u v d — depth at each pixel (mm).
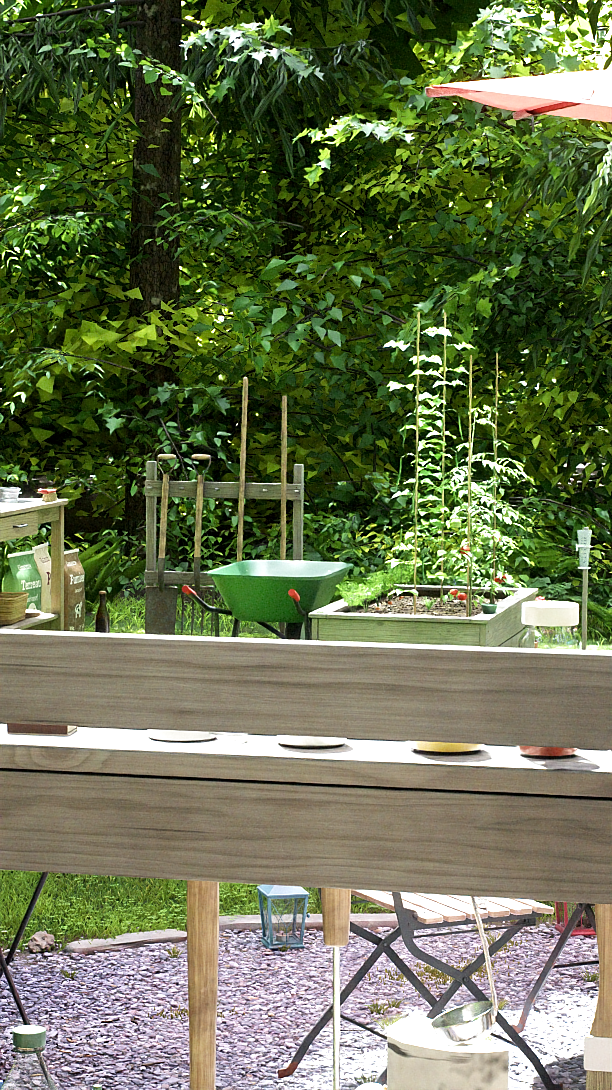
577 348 19430
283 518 15691
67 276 21885
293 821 2380
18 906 8484
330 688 2364
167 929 8255
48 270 20019
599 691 2311
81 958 7933
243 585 13641
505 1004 7460
